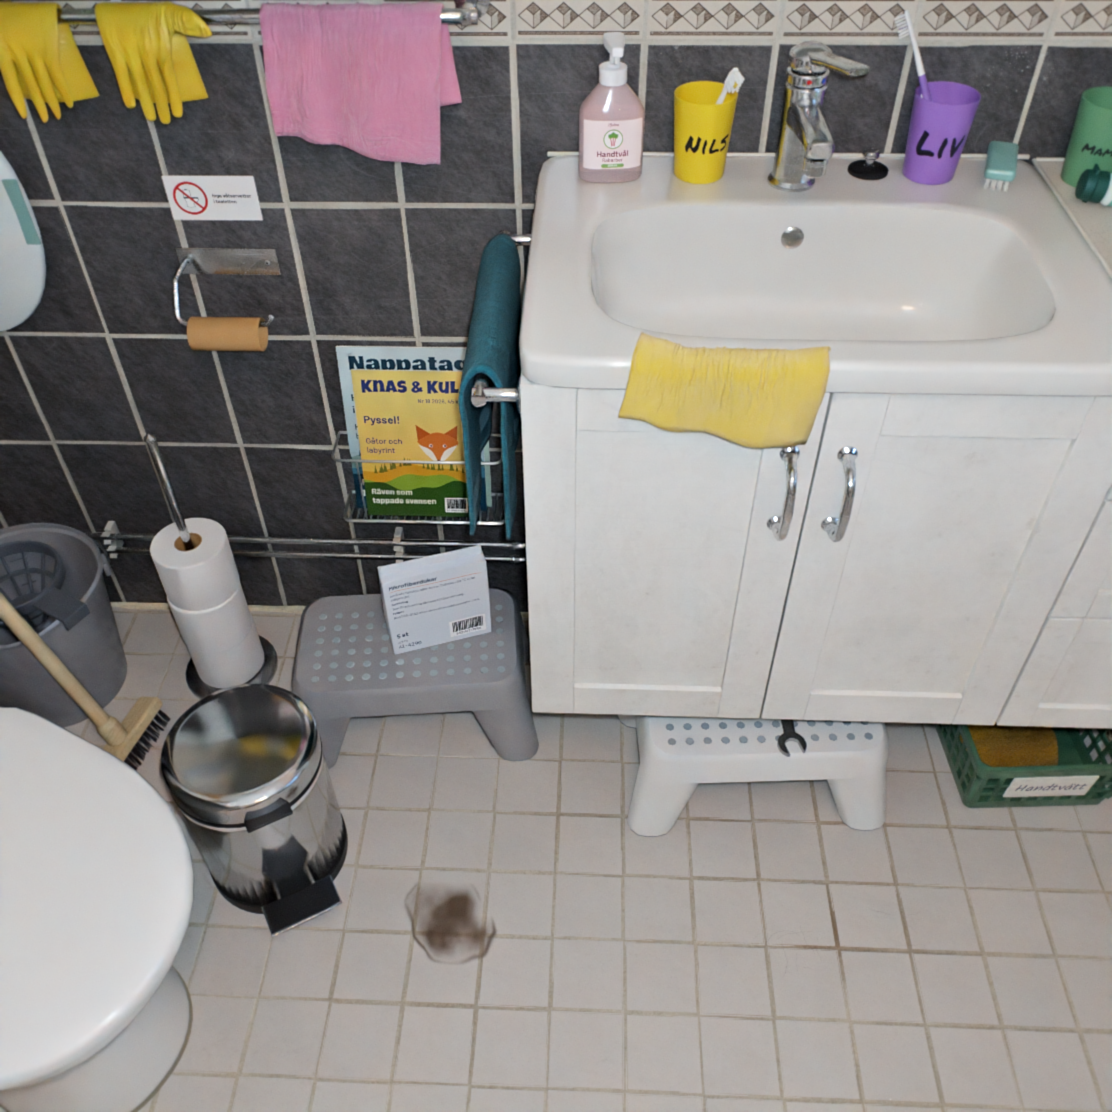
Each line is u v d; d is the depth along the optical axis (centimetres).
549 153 128.9
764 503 109.5
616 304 123.0
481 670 159.1
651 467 107.8
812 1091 131.4
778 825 158.6
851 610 121.7
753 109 124.7
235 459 167.2
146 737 169.5
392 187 133.7
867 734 149.7
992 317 116.5
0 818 111.1
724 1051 135.0
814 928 146.8
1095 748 162.2
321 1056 135.2
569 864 154.4
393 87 117.6
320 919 148.7
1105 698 131.0
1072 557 113.0
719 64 121.3
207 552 159.0
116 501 174.9
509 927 147.5
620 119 122.5
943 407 99.9
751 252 122.7
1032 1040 135.5
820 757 147.8
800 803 161.3
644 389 96.8
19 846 108.7
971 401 99.3
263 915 149.2
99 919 102.9
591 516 113.0
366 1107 130.7
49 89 118.2
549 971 142.8
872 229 120.2
